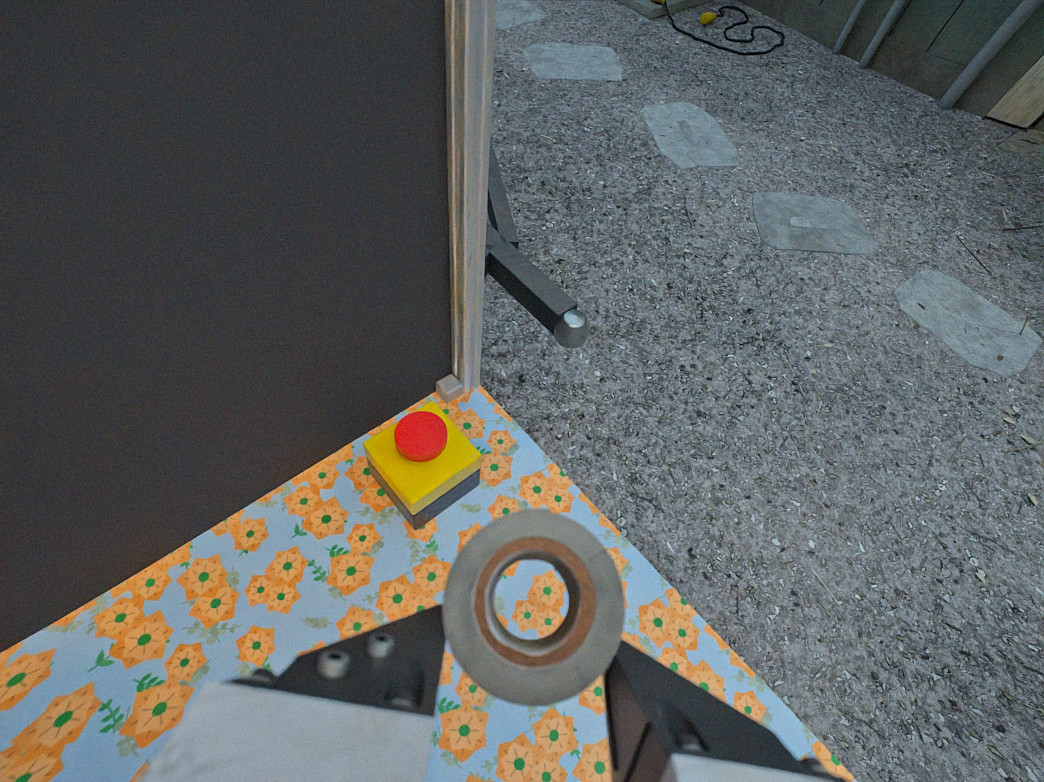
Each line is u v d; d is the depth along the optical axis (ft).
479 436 1.792
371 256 1.292
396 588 1.509
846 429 5.360
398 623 0.507
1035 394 5.859
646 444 5.039
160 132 0.844
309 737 0.331
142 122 0.822
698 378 5.522
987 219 7.548
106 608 1.411
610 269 6.258
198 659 1.367
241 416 1.346
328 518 1.596
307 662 0.407
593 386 5.337
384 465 1.509
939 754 3.917
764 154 7.878
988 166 8.279
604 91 8.378
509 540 0.525
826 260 6.727
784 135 8.226
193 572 1.476
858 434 5.342
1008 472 5.275
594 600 0.511
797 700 3.981
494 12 1.012
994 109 8.919
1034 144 8.627
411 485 1.485
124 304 0.976
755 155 7.838
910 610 4.433
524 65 8.569
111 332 0.993
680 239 6.663
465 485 1.622
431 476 1.505
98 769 1.255
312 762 0.319
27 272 0.859
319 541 1.558
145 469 1.249
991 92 8.882
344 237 1.206
